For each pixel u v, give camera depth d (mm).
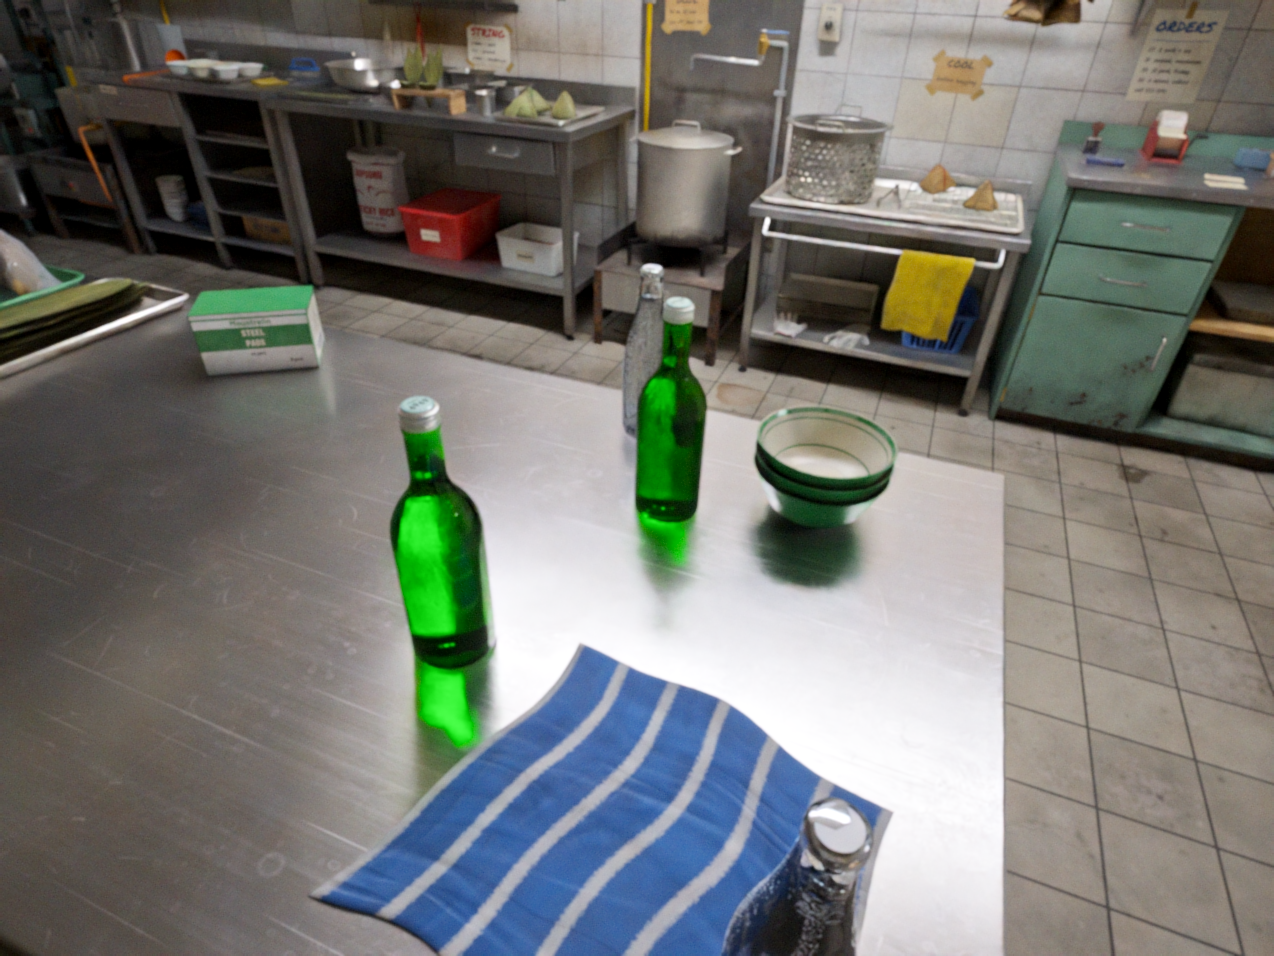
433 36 3299
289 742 562
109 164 3659
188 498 808
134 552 733
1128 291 2281
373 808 520
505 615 677
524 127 2698
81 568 712
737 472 880
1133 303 2293
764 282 3308
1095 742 1554
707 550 760
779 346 3147
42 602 674
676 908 469
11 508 785
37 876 476
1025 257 2782
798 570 739
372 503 810
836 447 827
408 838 501
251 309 1013
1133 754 1533
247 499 810
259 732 568
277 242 3595
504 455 896
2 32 4244
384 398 1003
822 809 296
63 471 843
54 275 1314
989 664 645
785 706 602
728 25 2833
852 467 809
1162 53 2407
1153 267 2224
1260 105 2384
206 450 887
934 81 2680
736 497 838
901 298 2474
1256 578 1999
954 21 2570
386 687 606
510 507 811
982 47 2578
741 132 3014
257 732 568
